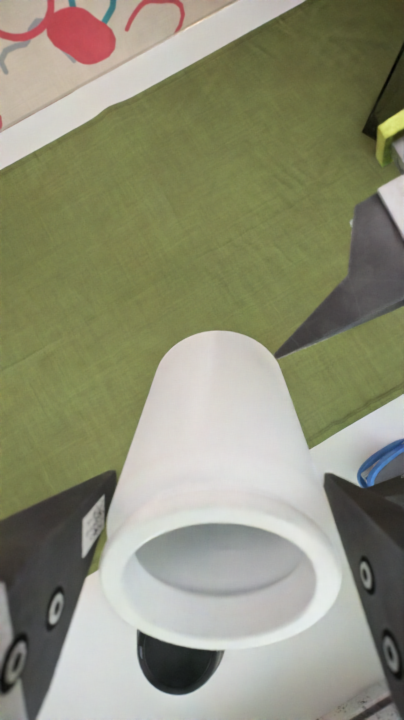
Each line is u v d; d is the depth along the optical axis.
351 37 0.424
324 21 0.430
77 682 0.330
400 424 0.347
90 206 0.411
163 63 0.439
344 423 0.350
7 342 0.388
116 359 0.377
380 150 0.131
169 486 0.095
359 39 0.422
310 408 0.352
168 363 0.164
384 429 0.348
